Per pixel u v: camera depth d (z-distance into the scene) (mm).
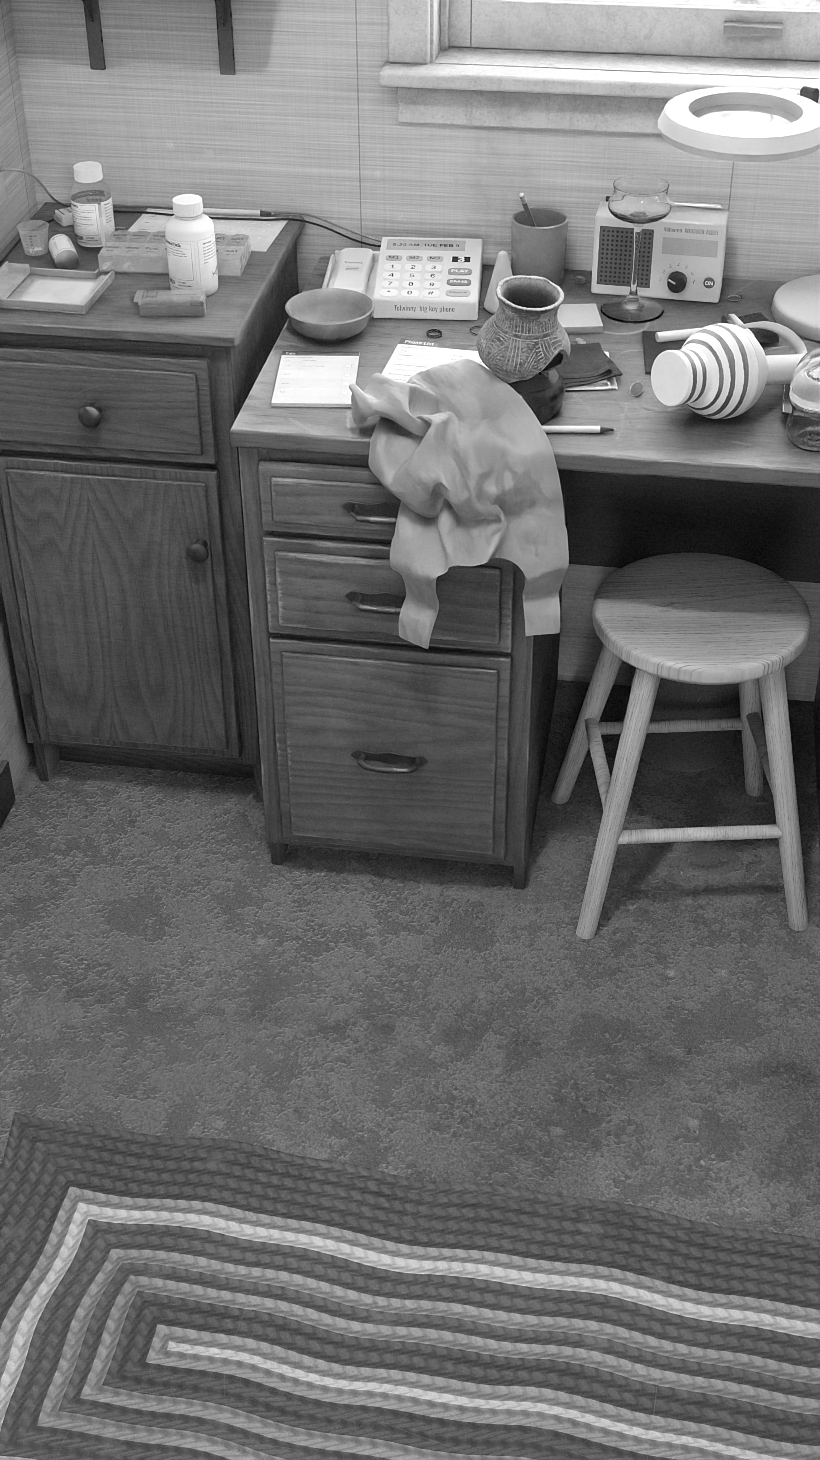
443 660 2338
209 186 2604
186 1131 2241
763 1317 2011
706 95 2025
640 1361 1966
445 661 2339
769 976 2455
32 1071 2323
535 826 2718
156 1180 2171
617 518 2792
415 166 2538
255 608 2354
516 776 2453
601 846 2449
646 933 2526
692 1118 2252
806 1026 2379
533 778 2584
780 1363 1964
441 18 2465
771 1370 1957
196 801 2772
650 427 2177
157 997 2430
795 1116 2254
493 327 2139
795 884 2489
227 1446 1888
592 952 2495
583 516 2800
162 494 2414
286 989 2441
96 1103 2279
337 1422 1909
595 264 2478
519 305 2168
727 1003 2414
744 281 2538
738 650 2303
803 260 2530
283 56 2474
